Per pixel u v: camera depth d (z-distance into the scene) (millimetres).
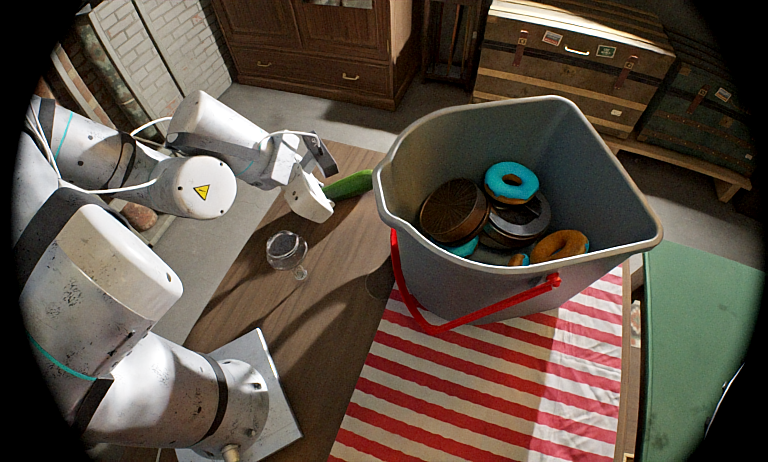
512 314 563
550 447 477
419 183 610
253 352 563
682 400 511
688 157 1565
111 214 266
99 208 224
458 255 618
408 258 498
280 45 1988
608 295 611
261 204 1730
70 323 189
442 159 597
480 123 549
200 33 1966
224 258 1556
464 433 497
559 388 526
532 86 1597
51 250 191
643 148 1603
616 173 447
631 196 425
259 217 1683
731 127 1331
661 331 585
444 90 2221
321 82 2128
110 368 227
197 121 455
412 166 556
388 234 706
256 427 484
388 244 692
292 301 630
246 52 2117
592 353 554
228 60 2270
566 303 607
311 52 1961
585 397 515
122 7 1428
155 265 234
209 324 608
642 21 1384
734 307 595
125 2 1433
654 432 488
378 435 500
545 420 500
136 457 475
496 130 567
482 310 450
